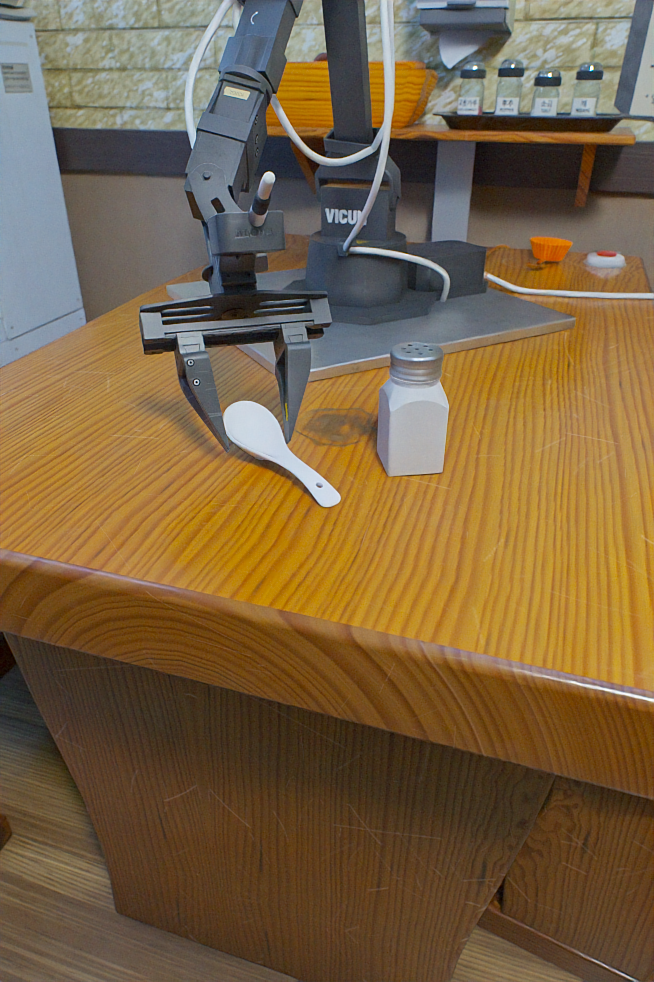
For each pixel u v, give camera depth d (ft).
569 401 2.226
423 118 4.159
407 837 2.244
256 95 1.910
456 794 2.074
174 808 2.597
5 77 4.323
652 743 1.195
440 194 4.125
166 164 4.711
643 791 1.253
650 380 2.380
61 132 4.836
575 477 1.803
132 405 2.200
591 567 1.472
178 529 1.596
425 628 1.309
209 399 1.758
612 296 3.242
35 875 3.336
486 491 1.742
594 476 1.808
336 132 2.677
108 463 1.869
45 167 4.769
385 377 2.404
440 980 2.588
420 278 3.057
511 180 4.105
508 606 1.364
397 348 1.721
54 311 5.080
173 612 1.418
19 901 3.231
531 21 3.790
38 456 1.904
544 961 3.011
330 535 1.575
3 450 1.934
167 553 1.516
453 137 3.531
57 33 4.611
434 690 1.295
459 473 1.822
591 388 2.319
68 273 5.160
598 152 3.903
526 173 4.063
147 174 4.855
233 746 2.303
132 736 2.459
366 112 2.596
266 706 2.154
